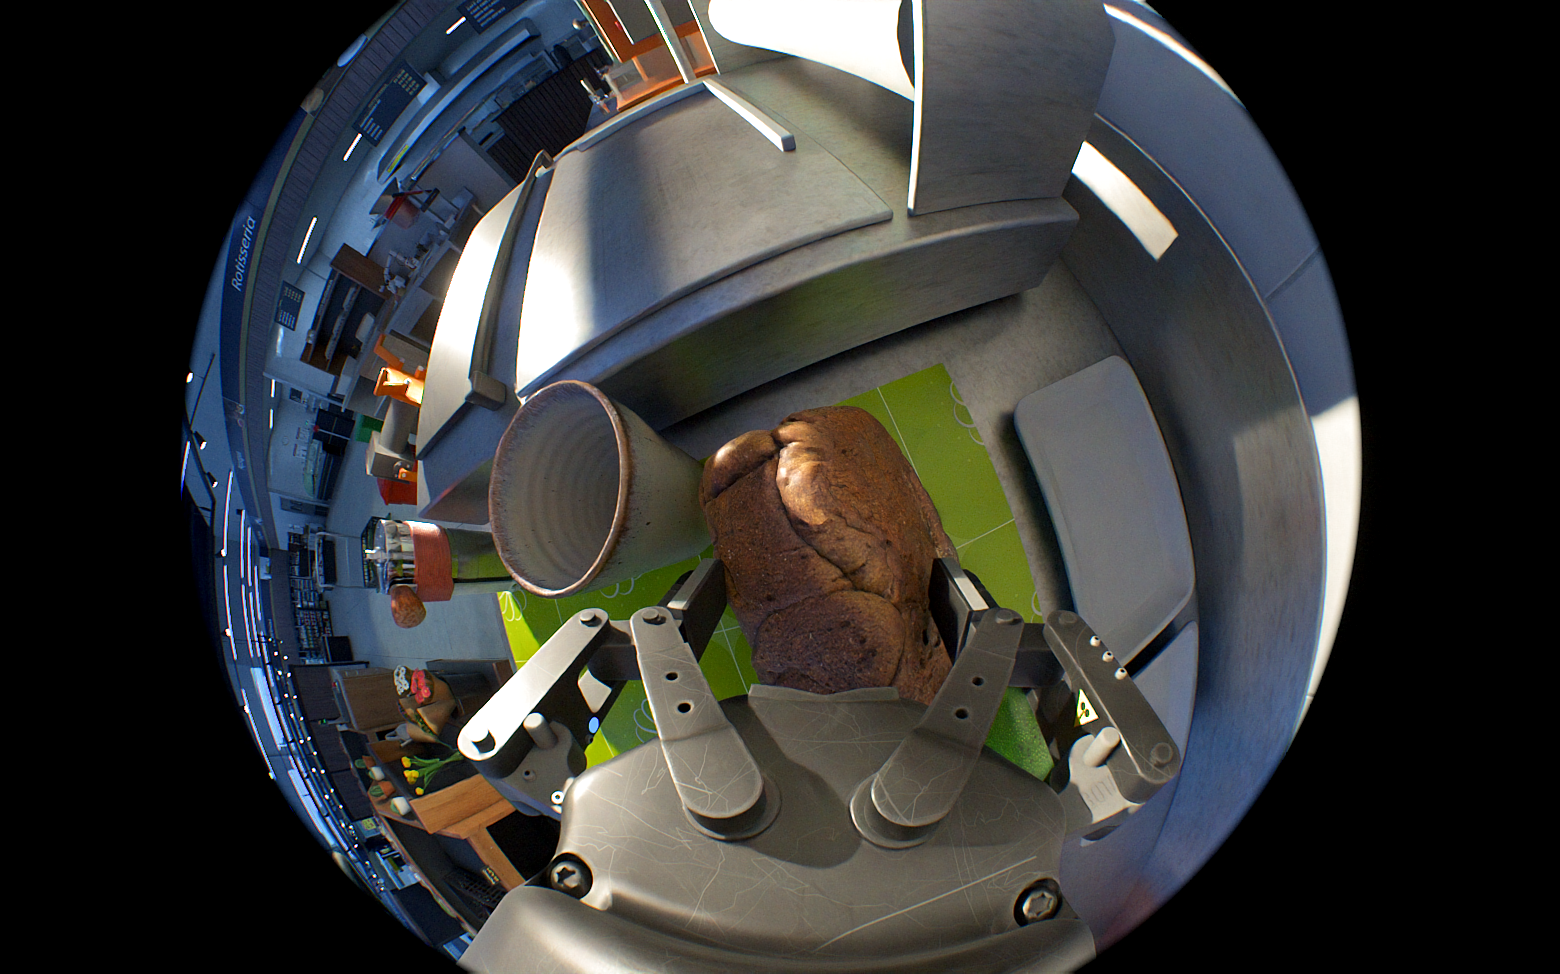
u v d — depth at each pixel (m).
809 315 0.164
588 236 0.178
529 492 0.142
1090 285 0.179
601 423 0.157
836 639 0.096
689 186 0.165
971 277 0.163
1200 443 0.108
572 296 0.164
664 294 0.145
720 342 0.162
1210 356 0.081
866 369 0.220
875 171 0.144
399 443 0.606
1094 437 0.169
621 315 0.149
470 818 0.431
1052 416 0.177
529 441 0.137
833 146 0.156
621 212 0.175
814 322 0.171
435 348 0.217
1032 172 0.100
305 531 3.275
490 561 0.213
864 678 0.089
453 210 1.053
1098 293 0.174
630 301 0.150
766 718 0.052
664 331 0.147
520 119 1.525
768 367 0.201
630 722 0.204
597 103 0.434
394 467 0.589
